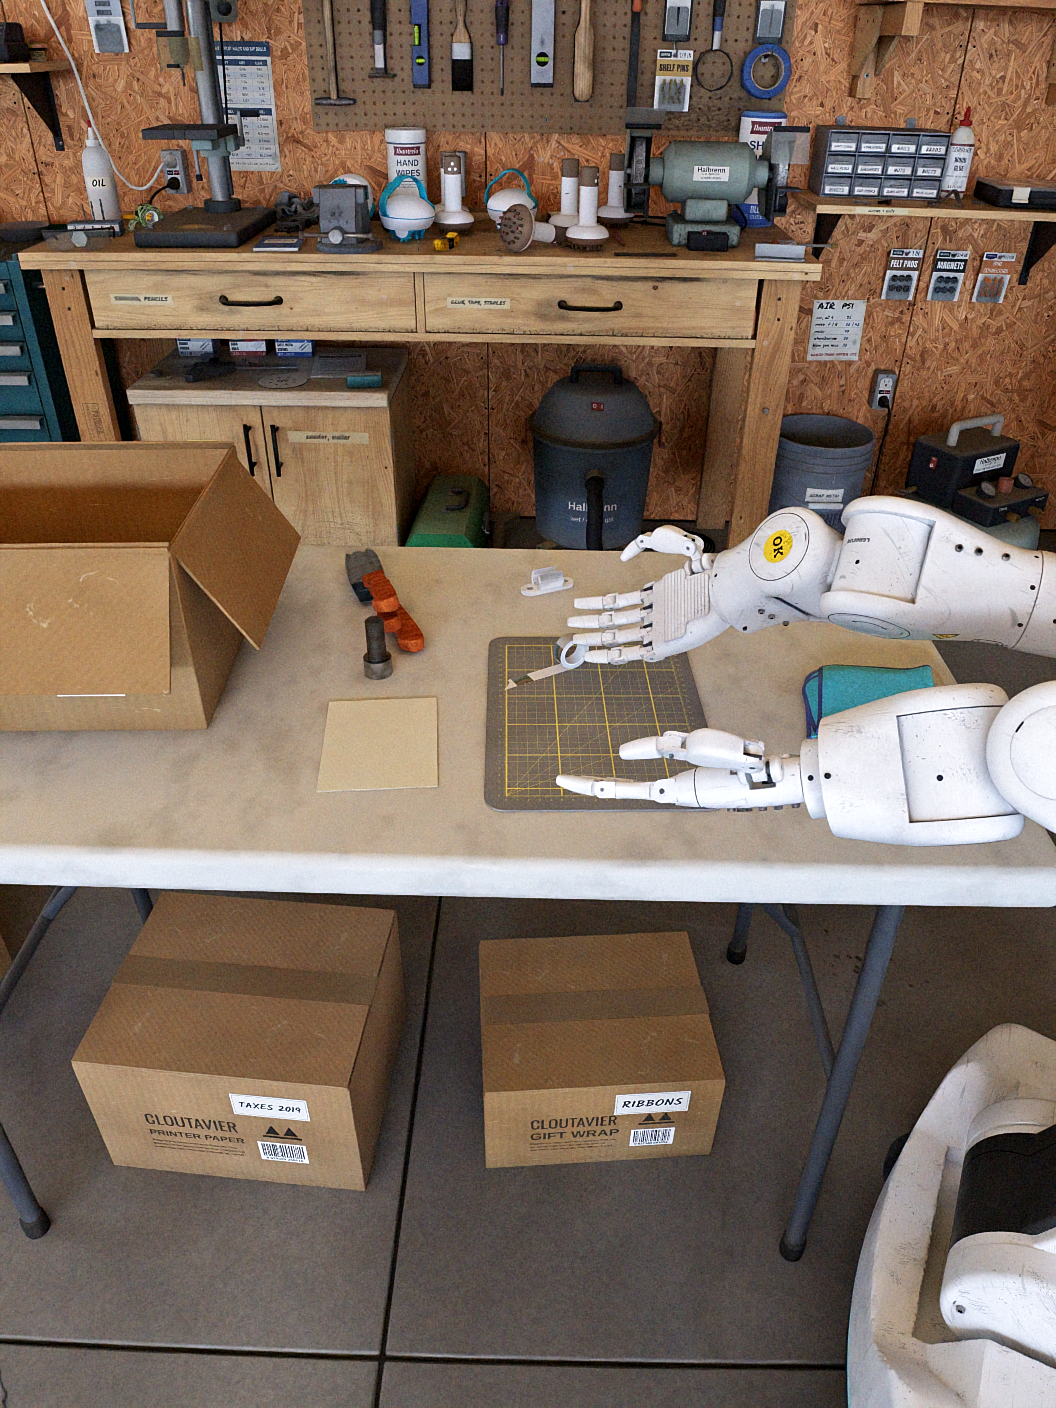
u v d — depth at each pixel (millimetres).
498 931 1739
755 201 2520
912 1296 933
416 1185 1352
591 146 2583
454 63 2437
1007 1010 1608
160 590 864
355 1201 1332
